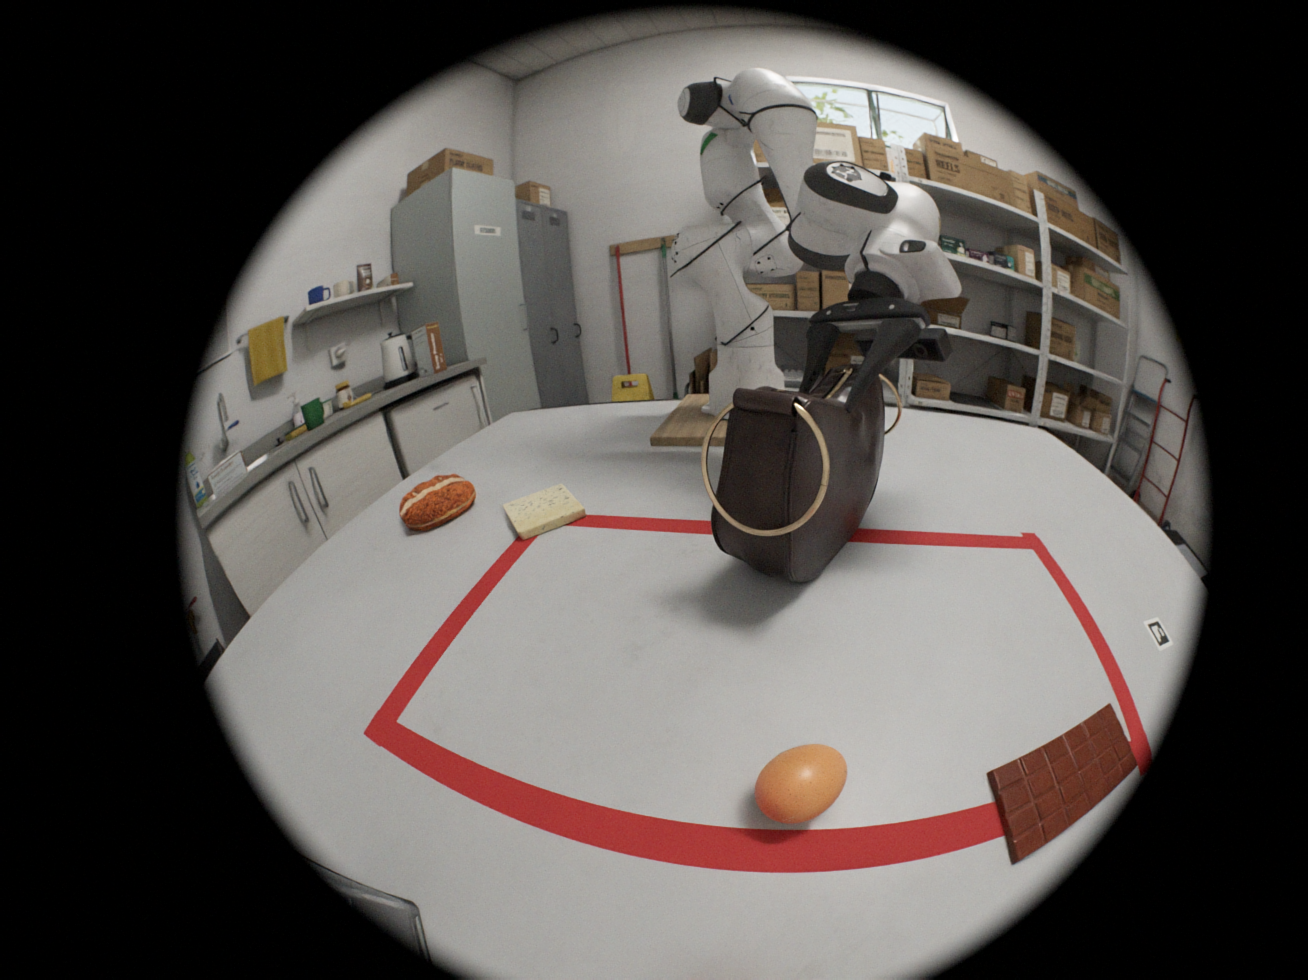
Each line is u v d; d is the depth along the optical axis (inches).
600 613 12.86
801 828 6.28
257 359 22.83
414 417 42.40
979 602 11.35
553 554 16.05
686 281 81.21
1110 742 4.56
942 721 7.89
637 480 21.81
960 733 7.40
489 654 11.19
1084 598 9.98
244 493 17.55
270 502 20.99
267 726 6.03
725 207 21.05
